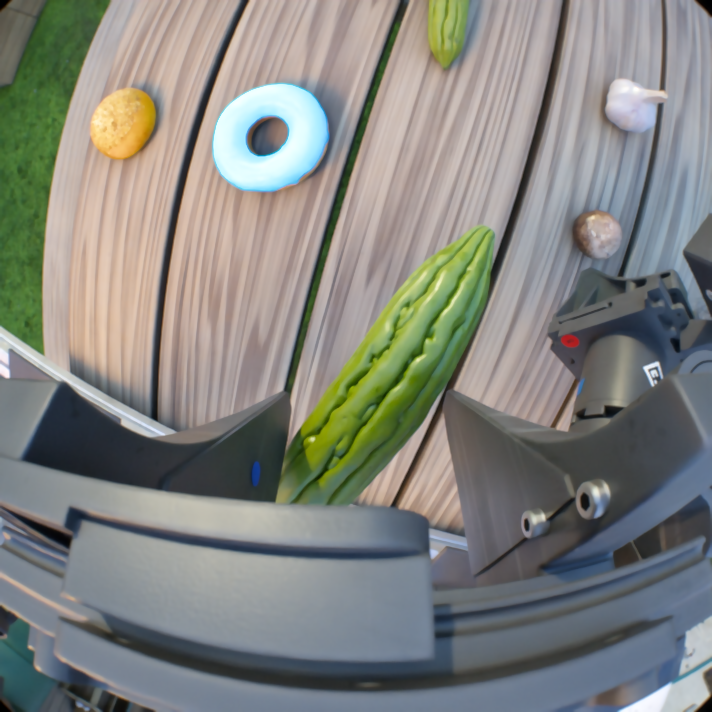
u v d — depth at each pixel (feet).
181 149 0.932
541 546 0.205
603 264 1.007
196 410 1.262
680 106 0.739
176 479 0.195
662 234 0.943
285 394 0.462
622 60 0.719
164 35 0.769
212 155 0.945
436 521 1.414
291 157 0.844
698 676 5.118
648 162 0.858
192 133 0.929
